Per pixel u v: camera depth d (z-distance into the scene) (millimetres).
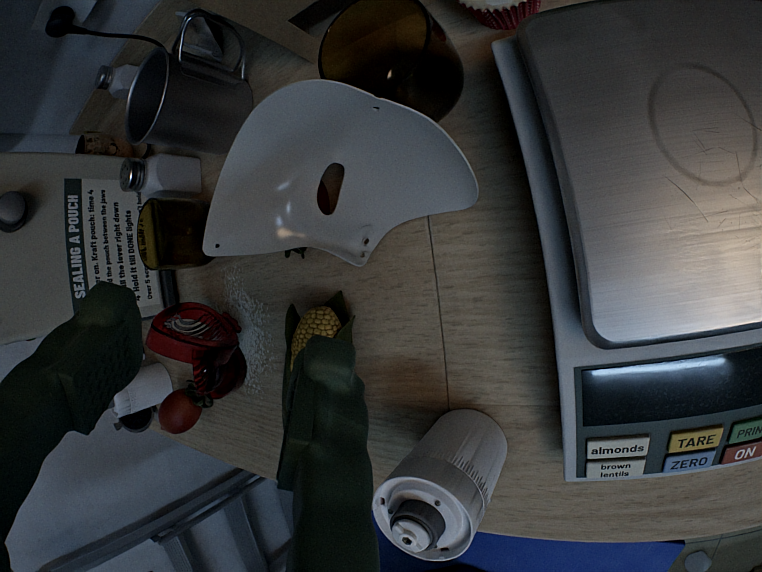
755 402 119
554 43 124
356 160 233
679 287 116
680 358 135
